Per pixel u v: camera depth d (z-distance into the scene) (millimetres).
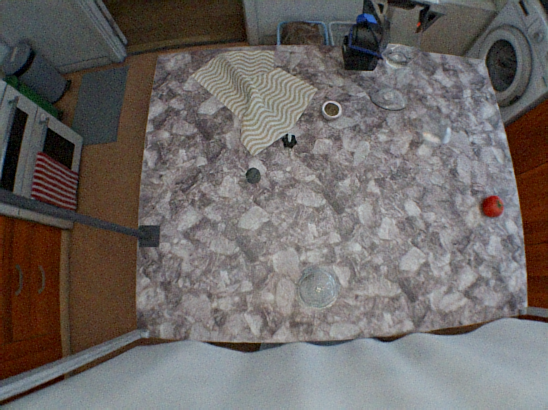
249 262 780
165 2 2025
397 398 381
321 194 809
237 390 478
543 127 1160
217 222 803
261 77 873
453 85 869
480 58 1495
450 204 793
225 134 851
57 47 1642
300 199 808
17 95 1115
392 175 814
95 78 1897
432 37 1623
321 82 877
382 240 780
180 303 763
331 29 1748
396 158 823
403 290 752
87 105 1853
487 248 764
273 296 761
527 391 299
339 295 757
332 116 803
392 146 831
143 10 2019
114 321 1575
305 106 860
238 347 1536
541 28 998
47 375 373
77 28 1519
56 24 1439
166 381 467
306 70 887
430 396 370
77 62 1843
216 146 845
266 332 744
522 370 380
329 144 836
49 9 1308
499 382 351
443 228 780
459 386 392
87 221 498
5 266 1078
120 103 1841
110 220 1692
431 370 486
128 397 383
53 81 1741
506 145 824
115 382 442
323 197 808
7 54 1437
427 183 807
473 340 641
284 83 878
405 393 389
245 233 795
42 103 1653
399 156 824
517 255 755
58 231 1501
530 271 1290
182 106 875
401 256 770
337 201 804
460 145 827
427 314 737
